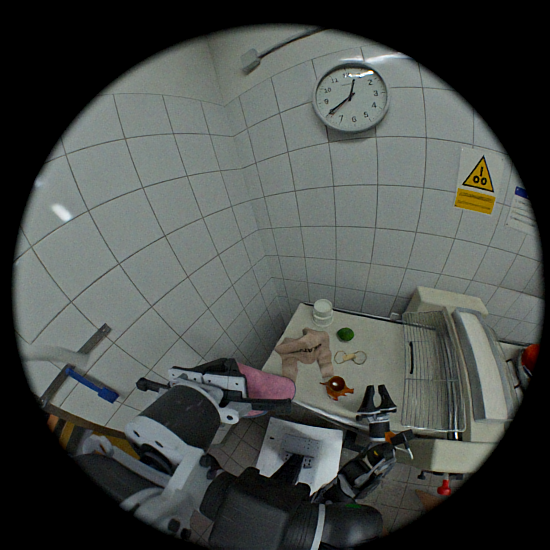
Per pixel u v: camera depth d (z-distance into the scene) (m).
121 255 0.339
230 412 0.094
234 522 0.069
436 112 0.165
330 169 0.523
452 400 0.283
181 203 0.483
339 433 0.592
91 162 0.168
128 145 0.237
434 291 0.524
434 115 0.176
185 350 0.609
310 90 0.308
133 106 0.174
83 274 0.241
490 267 0.328
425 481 0.329
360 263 0.747
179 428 0.059
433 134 0.226
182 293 0.572
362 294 0.863
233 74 0.308
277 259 1.032
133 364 0.396
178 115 0.316
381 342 0.584
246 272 0.917
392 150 0.351
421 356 0.465
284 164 0.592
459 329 0.335
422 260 0.546
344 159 0.467
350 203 0.582
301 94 0.332
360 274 0.788
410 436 0.179
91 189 0.202
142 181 0.330
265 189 0.728
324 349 0.614
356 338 0.639
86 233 0.228
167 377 0.526
